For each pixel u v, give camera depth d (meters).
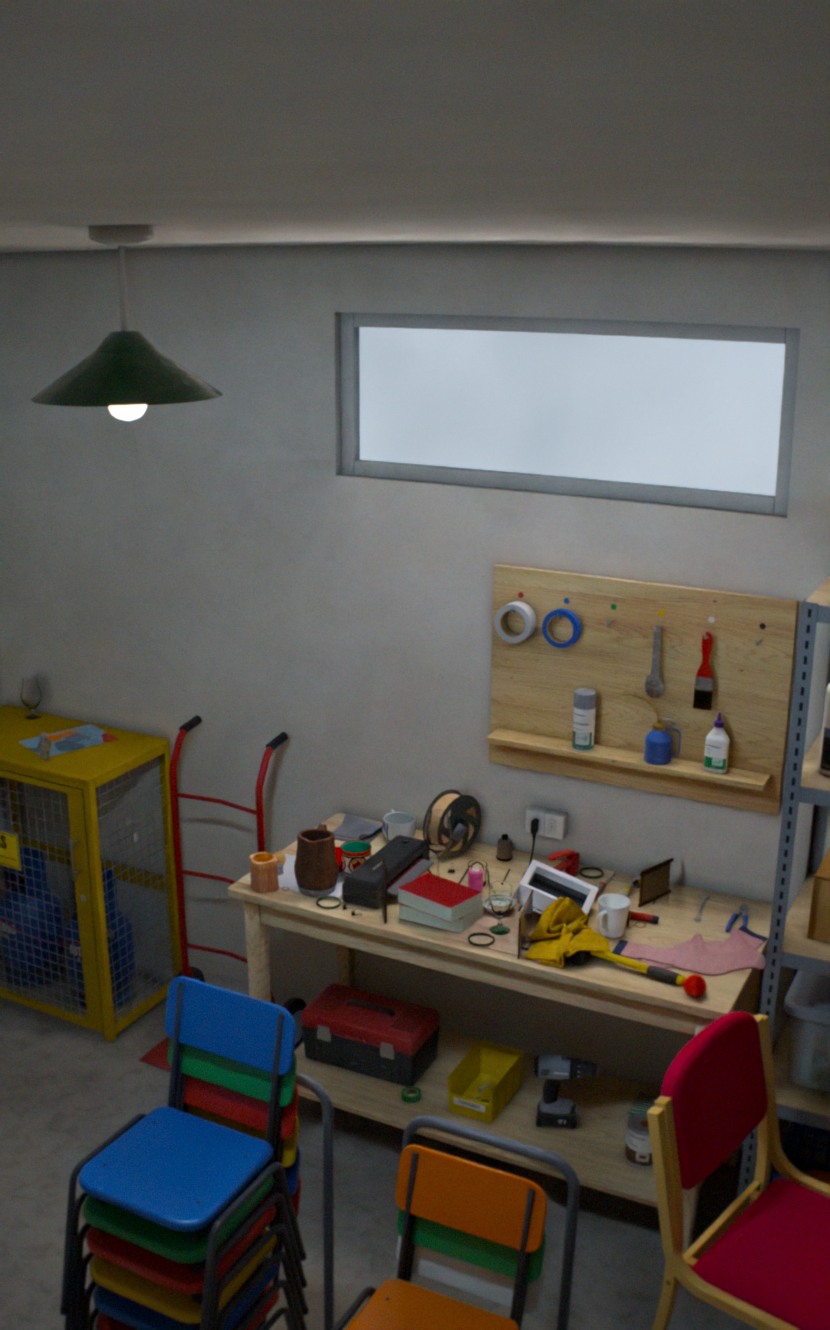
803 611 3.042
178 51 0.386
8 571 4.878
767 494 3.582
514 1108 3.960
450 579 4.024
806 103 0.486
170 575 4.522
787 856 3.211
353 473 4.127
